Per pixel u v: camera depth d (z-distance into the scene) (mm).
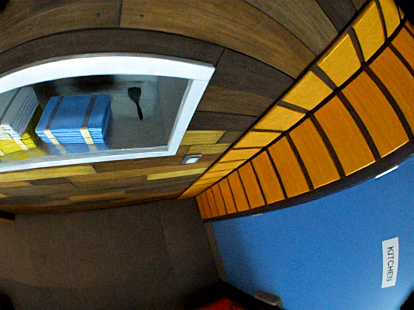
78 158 395
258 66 298
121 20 145
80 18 110
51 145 356
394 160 232
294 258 634
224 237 1340
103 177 641
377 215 283
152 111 582
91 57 162
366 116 316
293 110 496
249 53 264
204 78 278
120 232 1383
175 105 399
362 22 121
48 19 78
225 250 1335
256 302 887
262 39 232
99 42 160
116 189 867
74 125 345
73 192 716
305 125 570
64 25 104
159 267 1355
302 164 614
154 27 175
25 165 294
